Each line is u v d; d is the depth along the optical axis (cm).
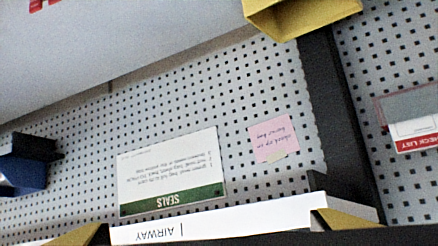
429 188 53.1
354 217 10.3
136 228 47.2
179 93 80.8
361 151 55.7
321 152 62.1
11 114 98.3
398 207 54.4
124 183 81.3
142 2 62.6
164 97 82.7
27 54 73.6
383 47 61.7
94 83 86.8
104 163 86.3
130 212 78.3
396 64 59.9
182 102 79.7
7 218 98.5
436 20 58.7
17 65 76.9
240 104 72.4
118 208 80.6
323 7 60.4
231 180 69.0
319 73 61.5
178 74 82.5
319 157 62.0
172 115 80.1
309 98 65.7
